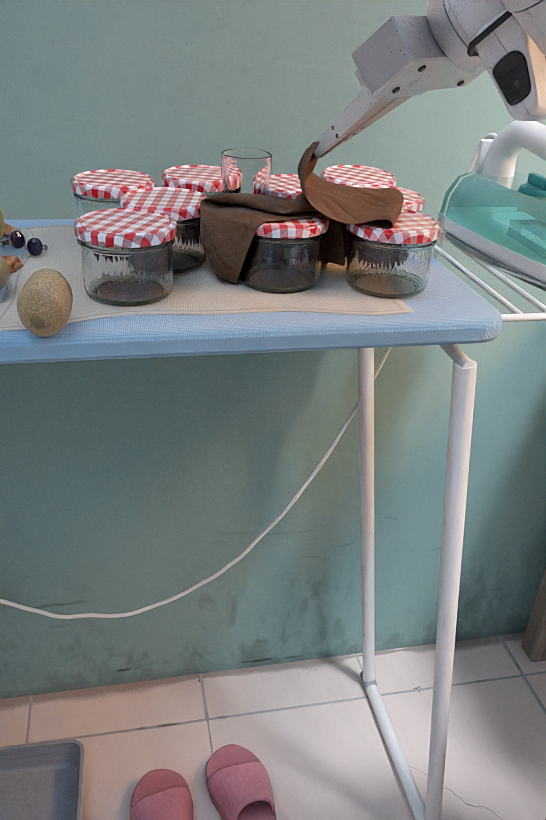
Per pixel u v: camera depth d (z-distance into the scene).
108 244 0.592
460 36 0.514
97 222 0.618
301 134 0.915
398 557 1.315
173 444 1.104
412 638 1.433
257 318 0.621
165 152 0.894
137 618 1.264
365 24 0.867
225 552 1.229
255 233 0.642
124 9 0.811
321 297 0.669
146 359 1.026
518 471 1.270
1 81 0.822
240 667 1.377
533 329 1.129
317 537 1.253
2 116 0.840
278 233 0.635
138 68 0.843
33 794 1.143
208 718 1.280
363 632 1.279
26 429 1.043
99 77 0.839
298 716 1.293
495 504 1.298
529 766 1.230
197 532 1.196
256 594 1.291
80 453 1.080
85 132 0.865
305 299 0.662
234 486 1.165
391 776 1.202
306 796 1.165
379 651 1.430
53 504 1.114
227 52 0.853
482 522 1.313
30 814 1.116
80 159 0.879
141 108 0.864
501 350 1.137
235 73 0.866
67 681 1.305
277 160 0.925
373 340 0.627
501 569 1.385
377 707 1.293
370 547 1.172
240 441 1.125
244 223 0.643
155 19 0.822
